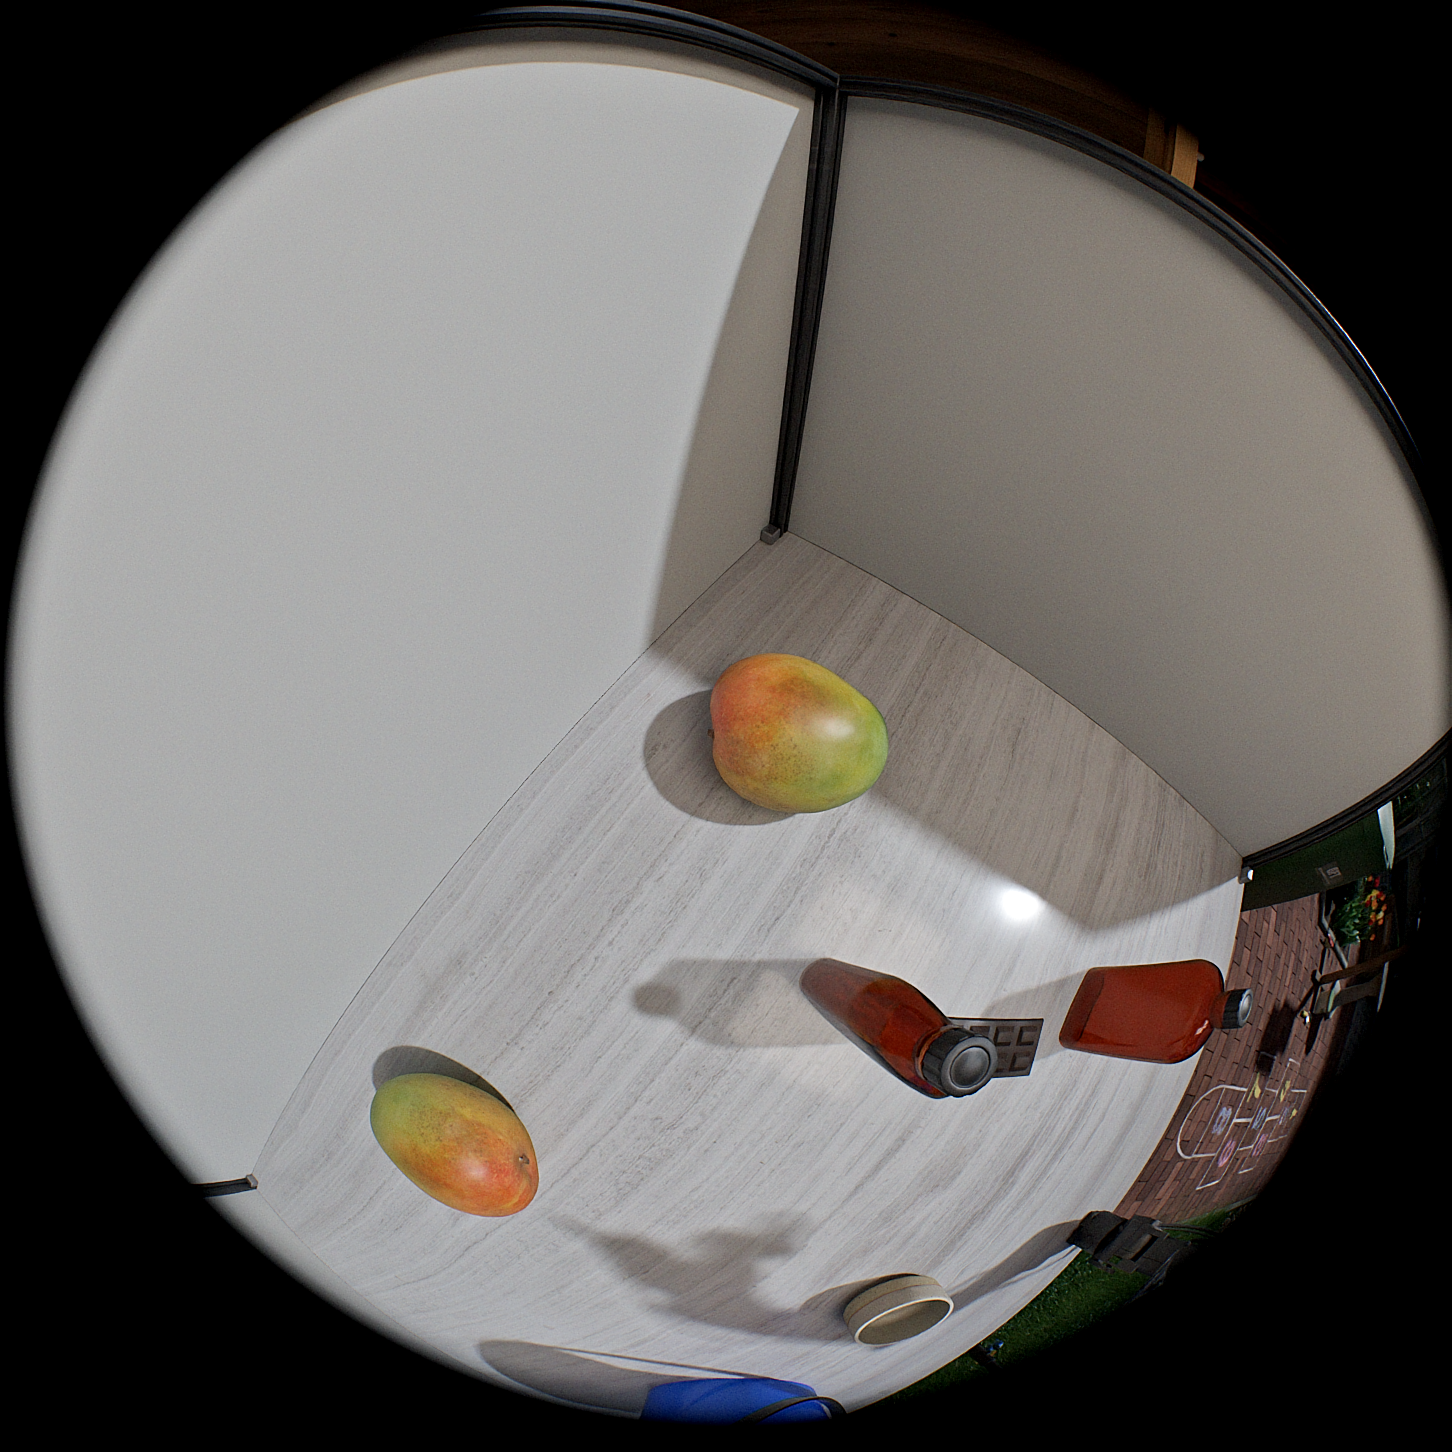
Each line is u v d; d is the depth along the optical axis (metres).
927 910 0.352
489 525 0.220
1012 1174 0.200
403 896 0.300
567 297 0.159
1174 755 0.378
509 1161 0.172
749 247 0.217
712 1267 0.165
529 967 0.317
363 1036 0.252
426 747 0.262
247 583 0.107
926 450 0.368
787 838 0.384
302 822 0.181
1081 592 0.359
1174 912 0.325
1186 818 0.383
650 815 0.390
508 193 0.088
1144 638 0.332
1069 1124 0.220
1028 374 0.247
